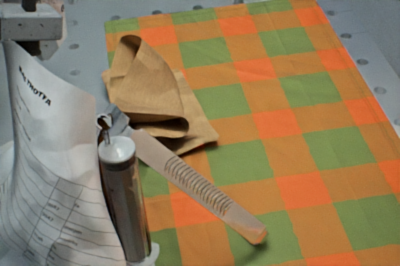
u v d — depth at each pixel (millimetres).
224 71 716
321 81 694
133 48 694
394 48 861
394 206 556
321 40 753
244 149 619
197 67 724
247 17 799
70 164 406
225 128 644
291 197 570
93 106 416
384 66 710
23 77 407
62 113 397
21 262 530
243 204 566
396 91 676
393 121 640
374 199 563
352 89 681
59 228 424
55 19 409
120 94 643
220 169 600
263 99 675
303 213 555
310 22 783
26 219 433
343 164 597
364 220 546
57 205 417
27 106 408
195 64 729
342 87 684
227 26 785
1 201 466
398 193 567
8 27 399
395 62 864
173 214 562
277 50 741
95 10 831
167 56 743
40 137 405
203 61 733
